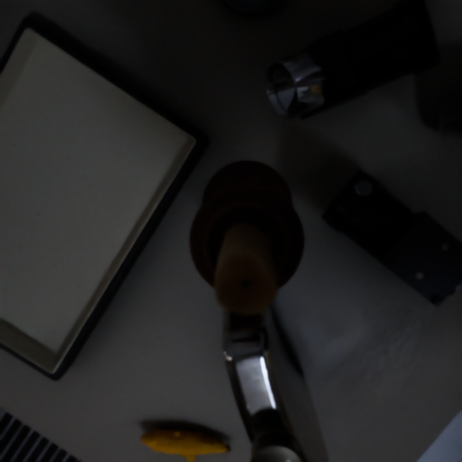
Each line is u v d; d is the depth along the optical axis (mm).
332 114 275
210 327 300
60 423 316
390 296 291
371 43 223
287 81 254
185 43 273
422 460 400
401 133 275
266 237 137
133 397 311
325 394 304
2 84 263
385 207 244
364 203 245
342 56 227
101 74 257
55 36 255
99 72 256
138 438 315
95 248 289
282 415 175
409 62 223
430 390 300
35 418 316
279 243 148
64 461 1215
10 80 268
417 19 212
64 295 295
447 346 295
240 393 174
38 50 271
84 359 308
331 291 293
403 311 293
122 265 273
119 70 277
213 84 276
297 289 294
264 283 100
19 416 317
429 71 269
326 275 291
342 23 267
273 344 201
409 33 214
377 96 273
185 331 301
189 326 301
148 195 282
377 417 305
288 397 197
